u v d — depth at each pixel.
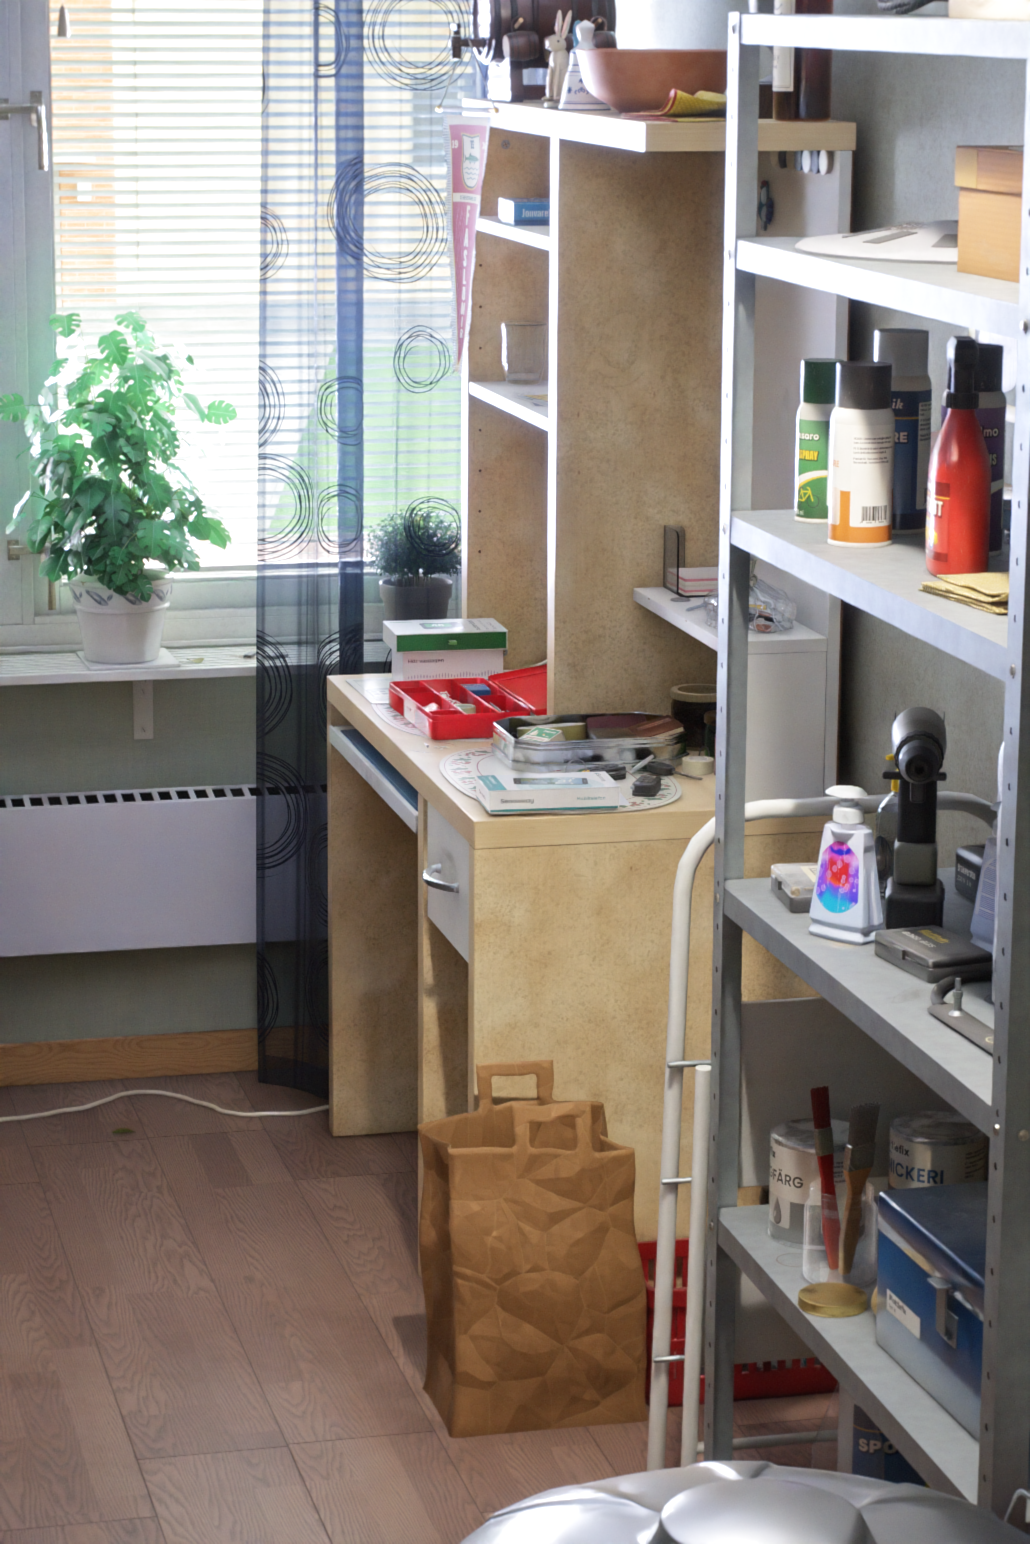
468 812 4.749
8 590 5.922
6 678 5.759
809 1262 3.962
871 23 3.420
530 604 5.707
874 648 4.740
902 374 3.773
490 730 5.211
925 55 4.455
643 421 5.106
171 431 5.757
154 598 5.806
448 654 5.542
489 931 4.736
